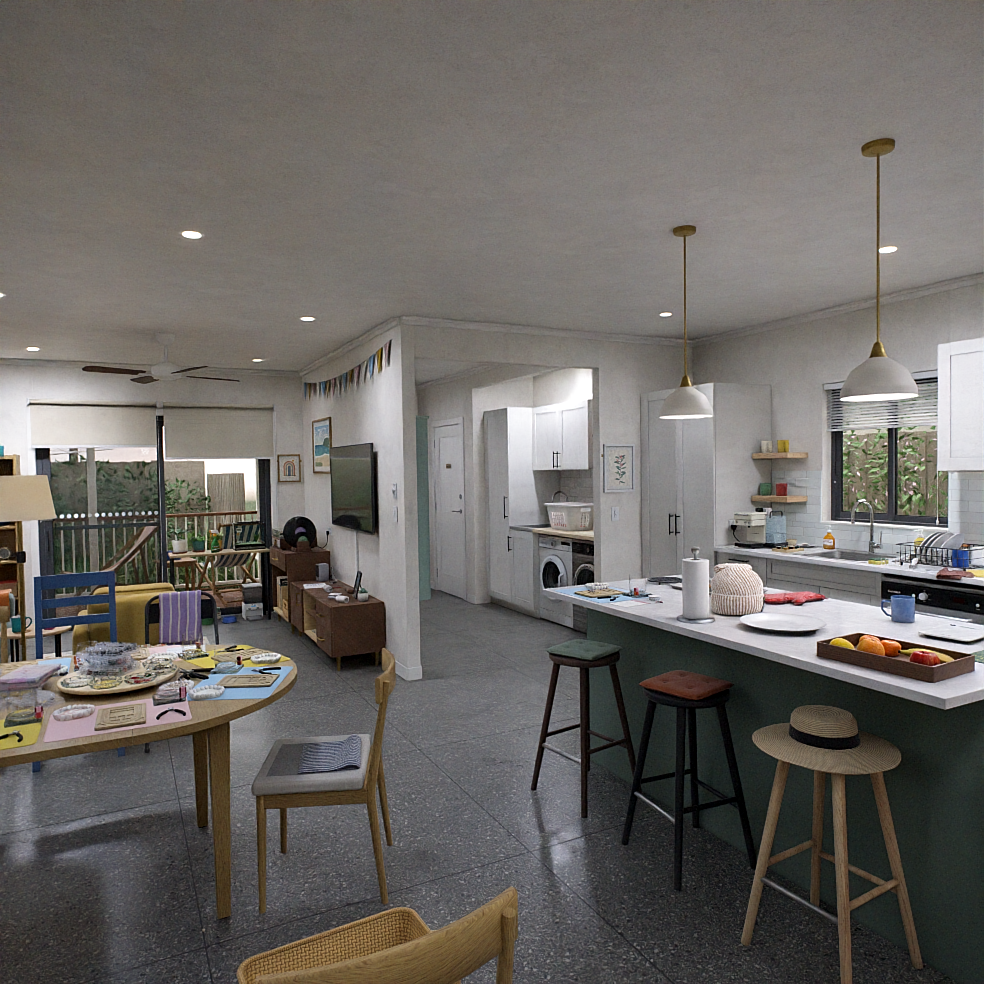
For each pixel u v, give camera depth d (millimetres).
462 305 4852
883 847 2321
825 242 3593
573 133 2372
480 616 7475
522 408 7737
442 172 2667
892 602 2774
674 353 6310
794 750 2170
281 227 3240
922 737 2197
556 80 2044
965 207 3128
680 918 2447
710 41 1868
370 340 5790
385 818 2939
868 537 4936
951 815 2126
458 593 8584
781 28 1817
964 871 2098
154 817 3227
